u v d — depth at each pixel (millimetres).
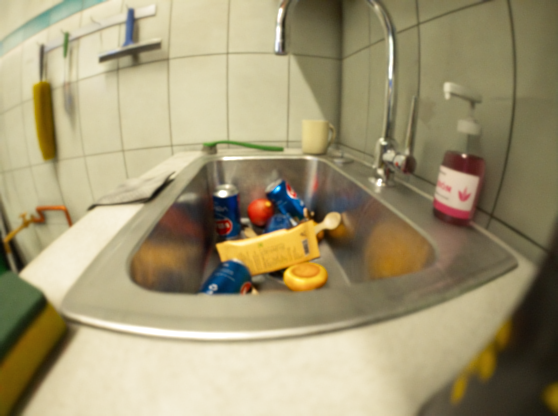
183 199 341
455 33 206
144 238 201
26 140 563
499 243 180
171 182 361
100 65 539
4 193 614
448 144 280
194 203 403
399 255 252
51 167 637
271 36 596
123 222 229
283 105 690
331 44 621
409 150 290
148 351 92
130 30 483
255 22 570
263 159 571
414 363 85
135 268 172
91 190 709
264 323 116
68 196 698
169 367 86
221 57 606
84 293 117
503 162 182
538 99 114
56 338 74
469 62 201
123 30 506
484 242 182
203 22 549
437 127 299
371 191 335
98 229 209
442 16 216
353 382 82
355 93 587
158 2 489
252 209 548
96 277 136
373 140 520
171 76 607
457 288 127
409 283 142
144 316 111
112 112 615
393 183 357
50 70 487
